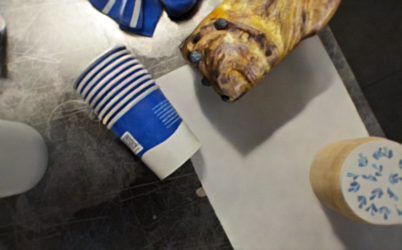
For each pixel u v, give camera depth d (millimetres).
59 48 583
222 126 573
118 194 570
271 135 571
